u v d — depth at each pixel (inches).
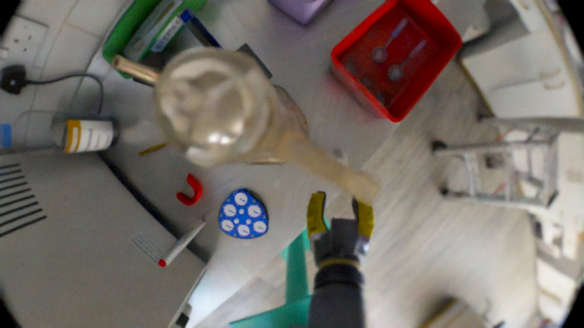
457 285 57.51
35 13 3.65
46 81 7.00
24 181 5.73
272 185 14.13
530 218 51.32
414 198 50.79
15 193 4.82
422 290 57.29
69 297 4.84
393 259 54.44
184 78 3.05
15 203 4.61
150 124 13.45
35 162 7.06
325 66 12.61
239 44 12.38
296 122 12.44
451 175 49.40
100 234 8.96
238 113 3.74
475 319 43.47
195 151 4.16
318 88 12.90
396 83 12.51
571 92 14.03
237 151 4.15
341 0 11.58
